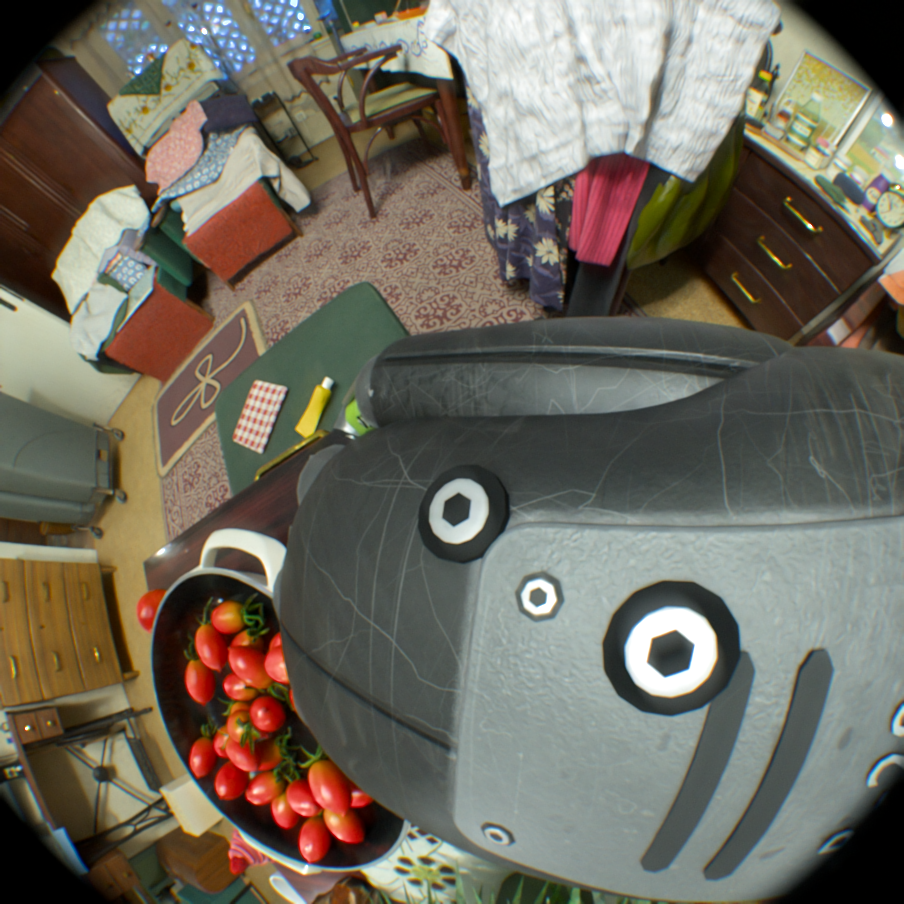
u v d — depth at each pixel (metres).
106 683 0.712
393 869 0.138
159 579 0.280
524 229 0.620
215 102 0.744
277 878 0.179
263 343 1.156
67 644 0.632
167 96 0.686
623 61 0.175
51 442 0.828
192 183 0.894
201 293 1.479
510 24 0.208
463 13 0.241
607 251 0.488
